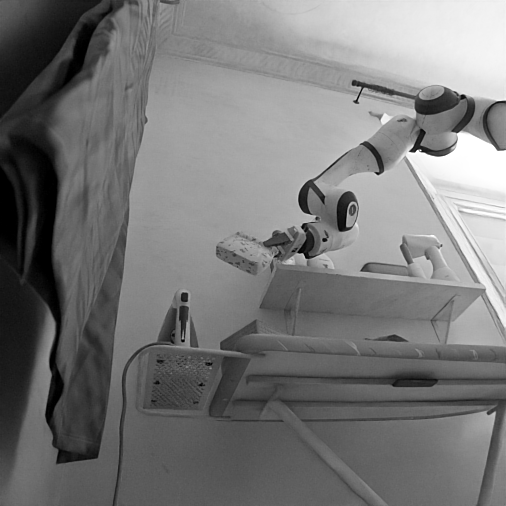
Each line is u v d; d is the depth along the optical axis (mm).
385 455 1007
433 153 1170
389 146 1111
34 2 383
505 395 999
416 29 2412
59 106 191
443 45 2492
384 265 1251
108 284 608
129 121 617
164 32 2310
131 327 1096
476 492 984
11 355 443
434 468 1009
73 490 801
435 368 829
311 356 742
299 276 1138
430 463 1016
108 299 593
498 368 863
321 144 2039
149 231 1355
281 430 995
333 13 2324
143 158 1621
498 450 862
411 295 1250
